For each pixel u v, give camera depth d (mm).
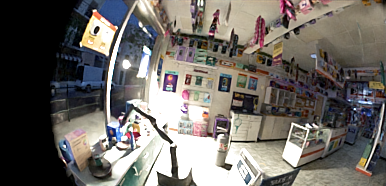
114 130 799
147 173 1021
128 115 930
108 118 856
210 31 1517
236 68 3126
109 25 550
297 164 1784
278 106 3806
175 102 2935
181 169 1172
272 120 3331
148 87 2286
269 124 3315
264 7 1418
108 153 580
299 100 4090
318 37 1677
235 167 1161
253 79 3470
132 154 799
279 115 3426
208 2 1475
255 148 2809
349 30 926
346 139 2958
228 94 3309
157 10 1351
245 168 995
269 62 3402
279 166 1959
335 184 993
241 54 3140
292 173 425
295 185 1302
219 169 1739
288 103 3637
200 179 1382
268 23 1865
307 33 1727
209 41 2881
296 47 2506
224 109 3318
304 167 1833
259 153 2537
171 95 2889
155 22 1631
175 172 1079
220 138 1820
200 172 1553
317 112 4710
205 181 1361
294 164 1827
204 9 1583
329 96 4532
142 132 1348
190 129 2954
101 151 526
